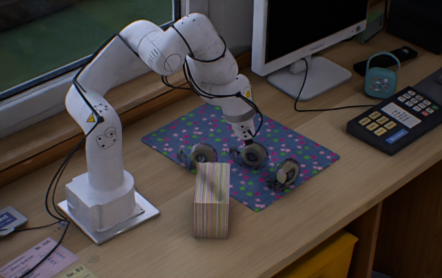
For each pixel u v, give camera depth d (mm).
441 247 2741
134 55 1999
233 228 2056
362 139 2338
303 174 2220
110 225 2033
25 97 2183
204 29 1927
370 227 2295
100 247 1997
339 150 2310
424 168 2292
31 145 2185
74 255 1973
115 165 1983
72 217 2063
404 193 2762
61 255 1972
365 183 2200
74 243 2006
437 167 2618
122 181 2031
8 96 2178
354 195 2161
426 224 2747
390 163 2268
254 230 2051
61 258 1965
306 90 2521
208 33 1936
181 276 1926
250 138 2159
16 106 2162
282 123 2406
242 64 2616
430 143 2342
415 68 2652
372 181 2207
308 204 2131
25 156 2168
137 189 2166
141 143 2321
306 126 2397
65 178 2197
